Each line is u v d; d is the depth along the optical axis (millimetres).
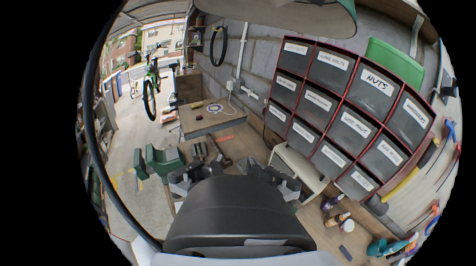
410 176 140
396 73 121
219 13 95
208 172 130
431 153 81
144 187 787
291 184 111
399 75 117
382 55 132
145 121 1595
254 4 109
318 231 327
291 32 402
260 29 515
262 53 563
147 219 522
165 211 731
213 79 1208
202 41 1336
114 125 973
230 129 712
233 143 628
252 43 594
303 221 363
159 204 752
